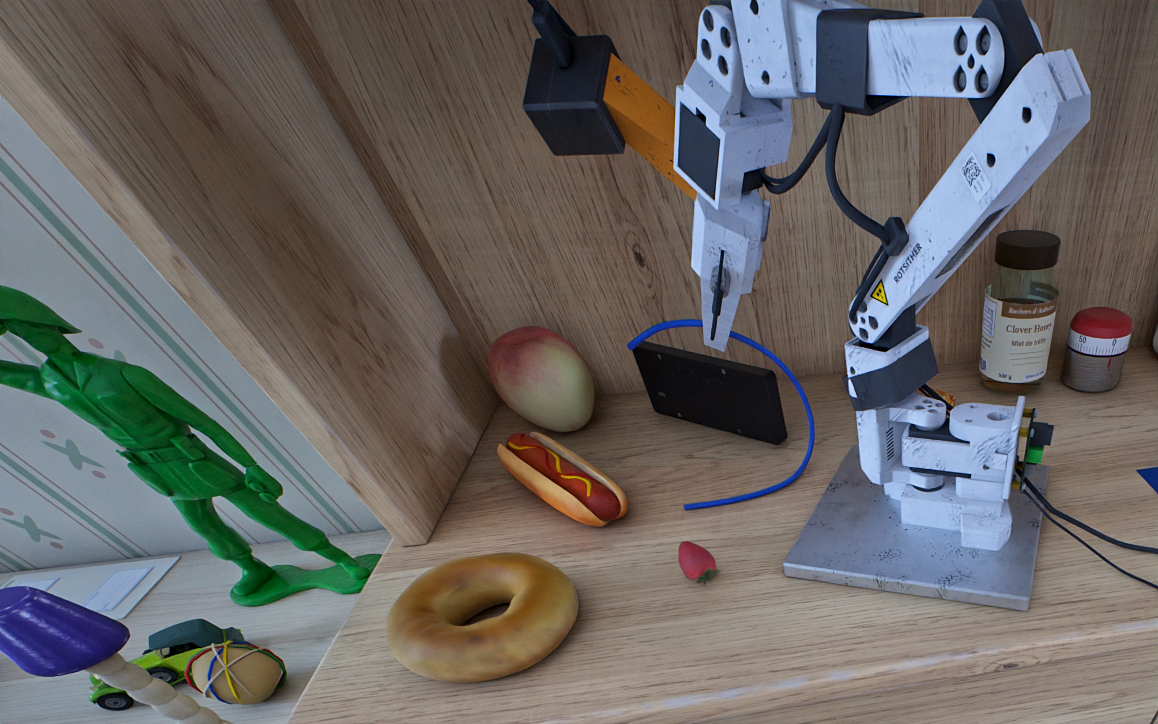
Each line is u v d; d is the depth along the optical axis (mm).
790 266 522
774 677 338
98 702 458
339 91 391
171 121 284
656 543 418
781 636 359
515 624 321
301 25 367
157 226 269
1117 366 561
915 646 355
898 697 400
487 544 417
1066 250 561
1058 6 434
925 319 581
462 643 311
